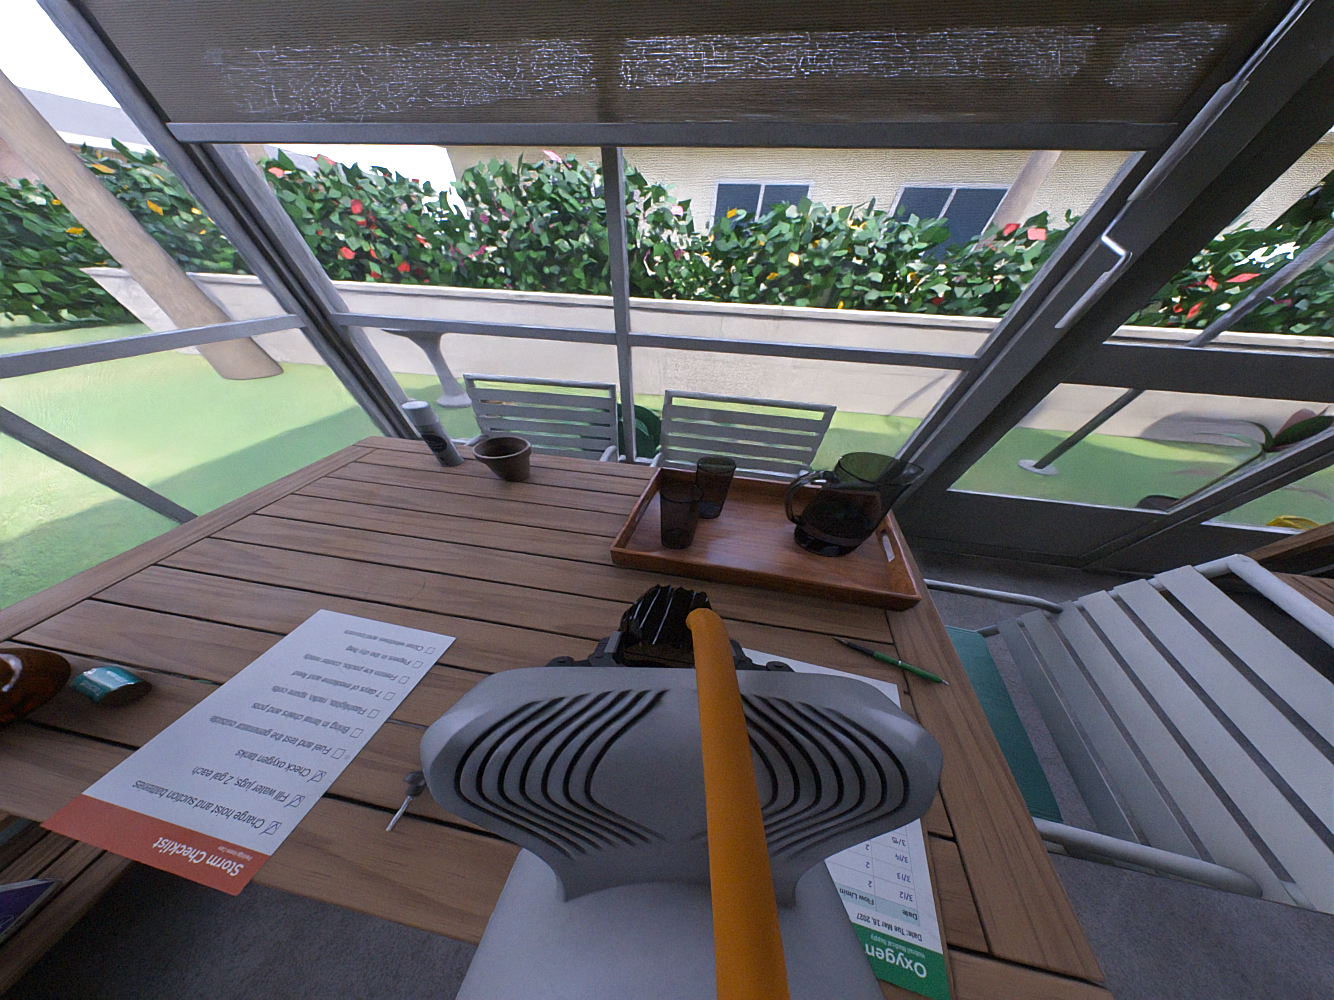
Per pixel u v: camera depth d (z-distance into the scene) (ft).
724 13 1.749
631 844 0.191
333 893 0.938
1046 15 1.612
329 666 1.422
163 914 2.250
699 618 0.237
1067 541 4.610
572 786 0.185
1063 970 0.875
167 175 2.667
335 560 1.883
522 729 0.189
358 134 2.320
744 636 1.593
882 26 1.706
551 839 0.191
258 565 1.838
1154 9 1.560
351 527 2.104
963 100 1.837
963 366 3.045
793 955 0.169
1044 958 0.888
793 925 0.182
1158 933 2.315
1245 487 3.541
